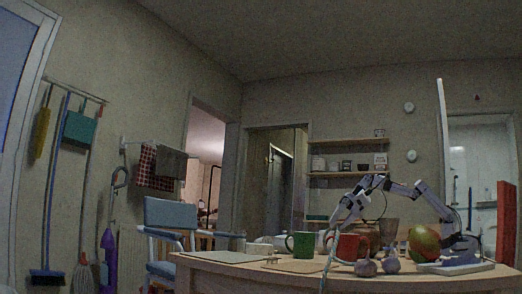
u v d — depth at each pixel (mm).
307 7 2448
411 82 3045
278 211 5052
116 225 2177
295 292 739
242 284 808
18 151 1481
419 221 2699
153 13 2587
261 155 4381
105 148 2141
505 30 2152
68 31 1804
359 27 2638
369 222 2738
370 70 3289
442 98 2077
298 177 5598
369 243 981
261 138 4404
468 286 523
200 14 2620
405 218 2770
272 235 4815
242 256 982
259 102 3839
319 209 3189
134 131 2414
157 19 2643
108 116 2175
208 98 3348
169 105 2802
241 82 3984
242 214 3855
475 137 4613
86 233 1916
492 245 3566
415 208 2748
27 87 1540
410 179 2839
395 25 2516
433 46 2719
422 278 604
